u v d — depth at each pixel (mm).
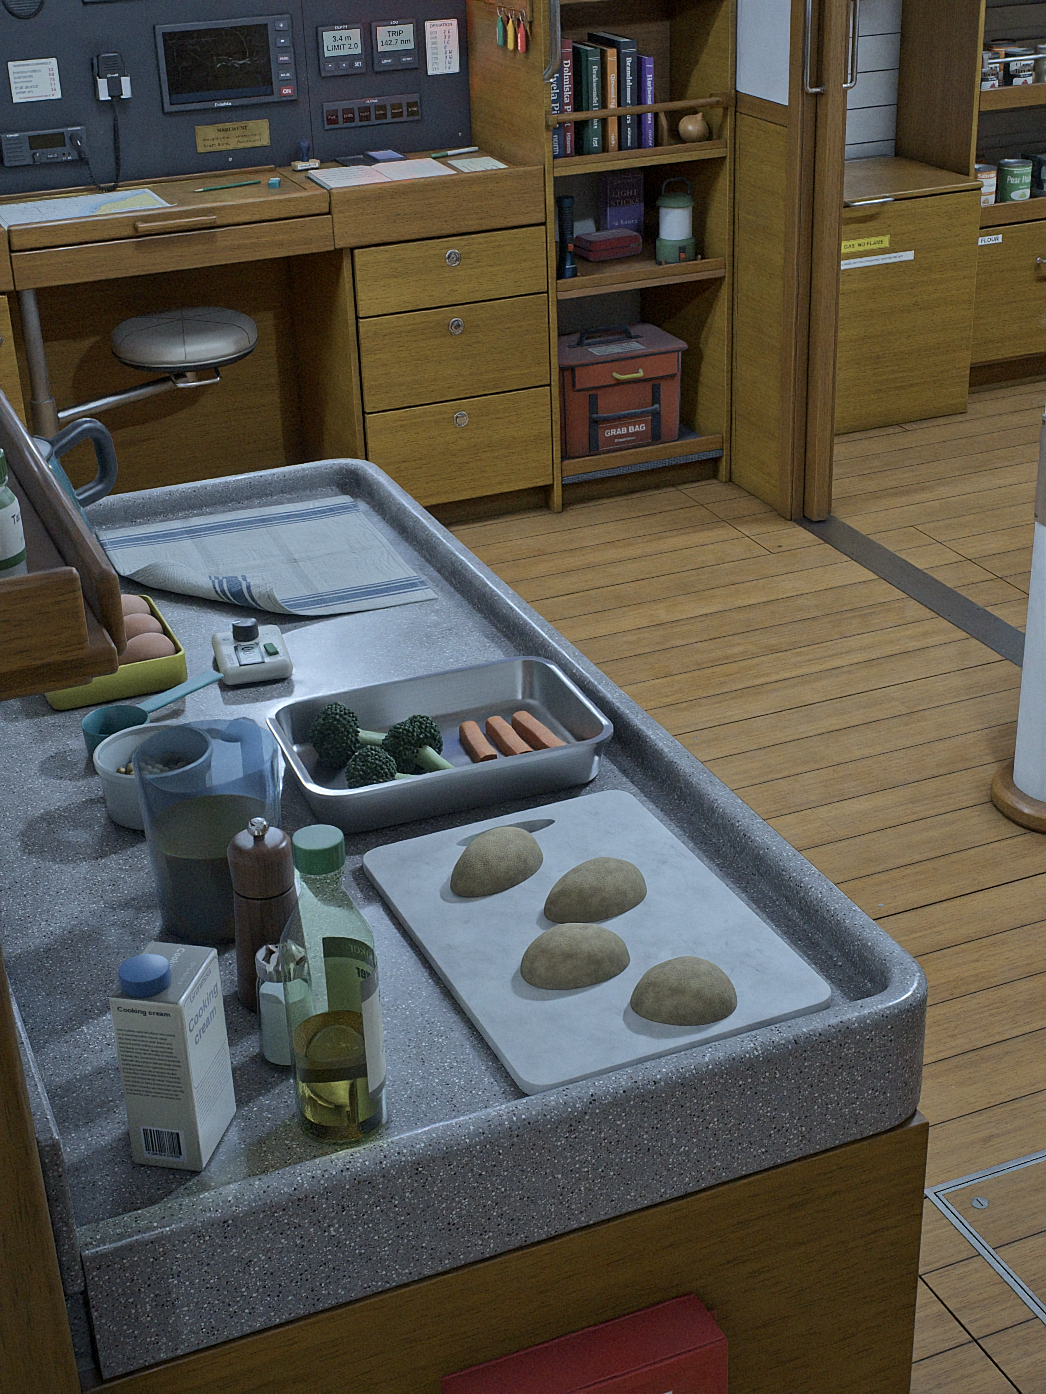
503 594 1907
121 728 1716
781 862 1447
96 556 1185
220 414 4810
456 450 4565
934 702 3772
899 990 1295
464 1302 1227
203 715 1759
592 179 4939
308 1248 1159
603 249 4735
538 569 4429
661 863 1485
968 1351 2276
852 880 3204
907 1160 1337
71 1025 1340
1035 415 5287
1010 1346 2281
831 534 4555
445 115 4702
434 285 4381
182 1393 1165
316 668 1840
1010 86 5069
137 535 2158
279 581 2030
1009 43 5249
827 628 4093
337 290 4384
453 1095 1258
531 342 4531
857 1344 1394
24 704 1790
